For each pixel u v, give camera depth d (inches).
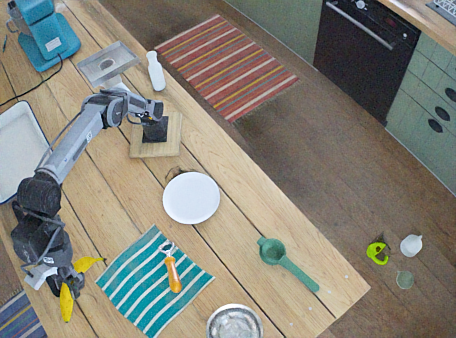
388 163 87.72
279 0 92.84
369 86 84.19
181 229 43.82
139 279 40.98
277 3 94.28
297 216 44.11
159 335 37.95
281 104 97.06
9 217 45.03
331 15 80.46
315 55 94.10
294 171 87.54
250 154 90.11
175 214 44.36
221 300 39.71
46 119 52.64
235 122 94.63
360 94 88.51
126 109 35.92
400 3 63.02
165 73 55.71
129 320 38.69
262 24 110.40
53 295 40.07
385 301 72.09
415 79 71.62
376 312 71.11
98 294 40.20
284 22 96.97
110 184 46.97
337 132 92.40
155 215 44.76
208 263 41.77
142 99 41.21
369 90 84.98
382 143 90.49
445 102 68.02
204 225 44.00
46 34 53.01
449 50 58.69
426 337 67.59
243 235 43.26
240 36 109.72
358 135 91.82
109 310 39.30
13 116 52.78
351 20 73.23
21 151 49.95
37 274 28.47
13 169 48.52
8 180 47.68
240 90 99.33
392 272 74.98
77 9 65.64
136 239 43.36
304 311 38.78
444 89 66.46
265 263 41.57
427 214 80.90
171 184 46.04
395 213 81.46
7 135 51.51
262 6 100.36
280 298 39.60
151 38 111.46
